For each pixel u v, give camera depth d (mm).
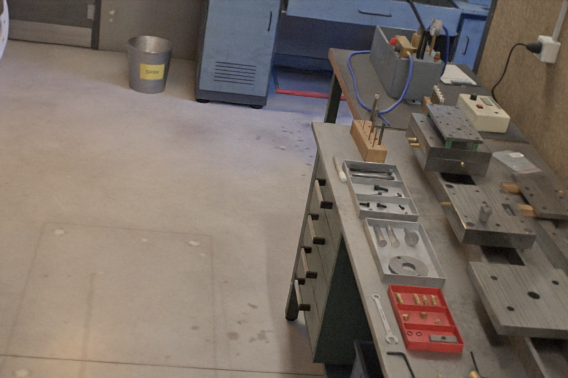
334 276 2429
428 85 3102
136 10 5192
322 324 2513
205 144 4342
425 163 2482
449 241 2243
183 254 3416
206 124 4561
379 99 3087
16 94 4527
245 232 3641
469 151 2471
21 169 3821
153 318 3024
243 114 4757
